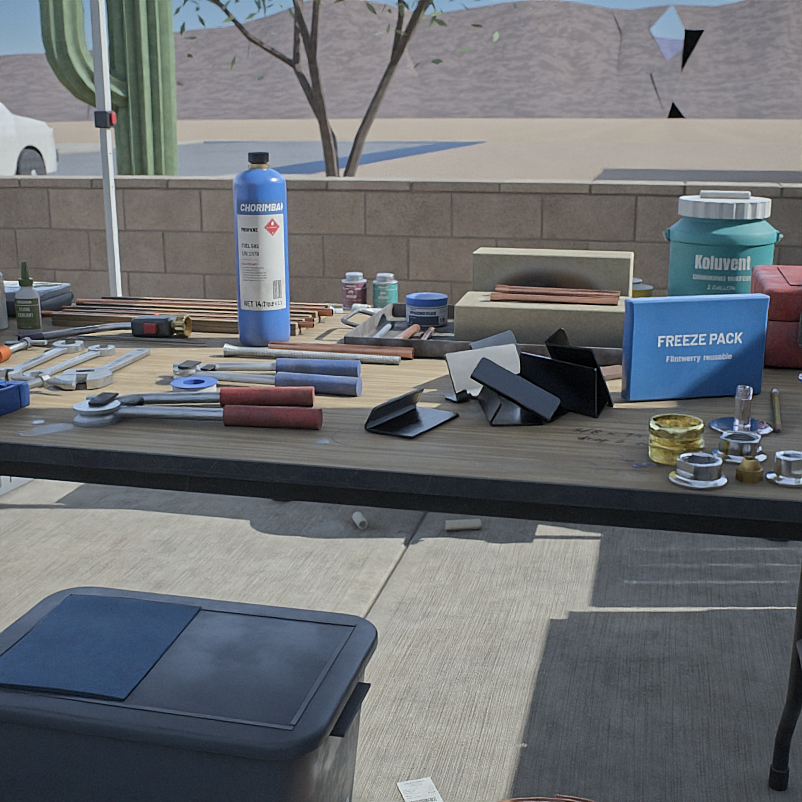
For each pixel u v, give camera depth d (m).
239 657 1.556
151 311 1.687
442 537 2.779
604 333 1.413
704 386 1.231
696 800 1.708
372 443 1.076
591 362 1.148
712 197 2.659
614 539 2.759
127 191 5.234
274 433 1.110
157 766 1.412
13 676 1.490
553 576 2.543
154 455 1.044
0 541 2.758
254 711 1.415
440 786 1.751
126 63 7.180
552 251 1.591
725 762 1.808
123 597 1.749
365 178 5.063
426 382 1.315
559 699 2.010
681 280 2.657
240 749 1.350
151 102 7.288
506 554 2.671
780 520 0.917
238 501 3.040
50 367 1.367
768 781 1.742
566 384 1.170
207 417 1.135
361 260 5.048
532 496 0.964
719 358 1.226
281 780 1.376
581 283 1.553
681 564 2.604
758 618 2.323
